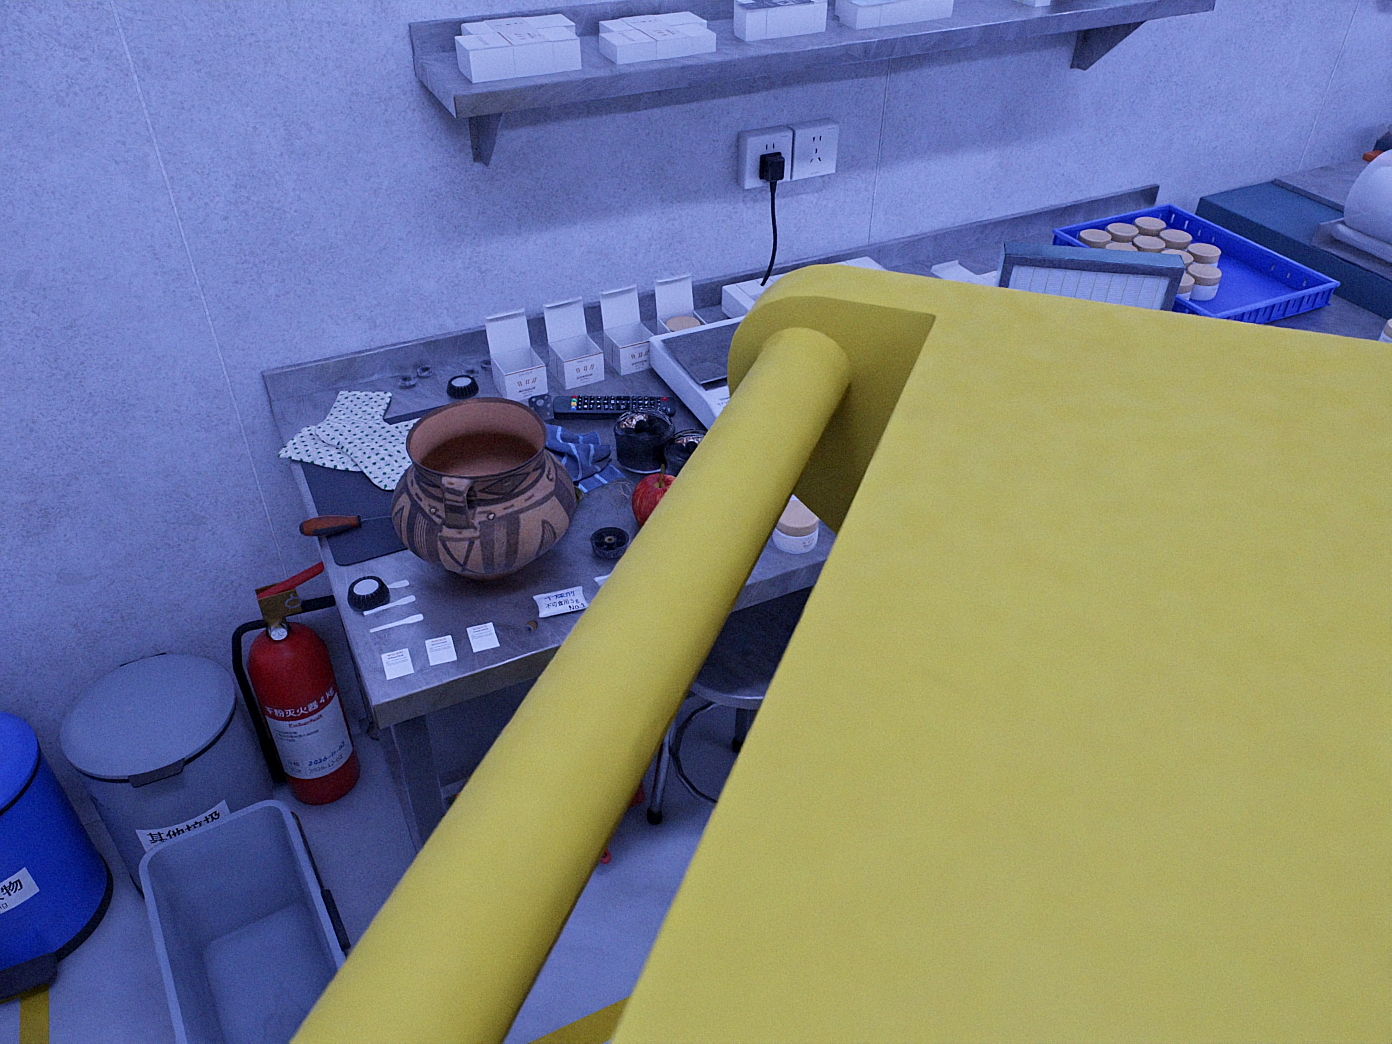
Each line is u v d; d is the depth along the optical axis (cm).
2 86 132.0
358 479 151.0
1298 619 49.5
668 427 152.3
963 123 198.2
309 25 142.7
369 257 163.4
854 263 195.8
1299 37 223.5
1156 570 52.3
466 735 212.0
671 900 184.0
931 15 165.7
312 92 147.3
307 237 157.8
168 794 164.8
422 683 121.1
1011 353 69.1
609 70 144.6
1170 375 66.7
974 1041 34.4
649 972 36.3
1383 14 230.5
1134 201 225.6
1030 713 45.2
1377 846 39.9
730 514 61.9
